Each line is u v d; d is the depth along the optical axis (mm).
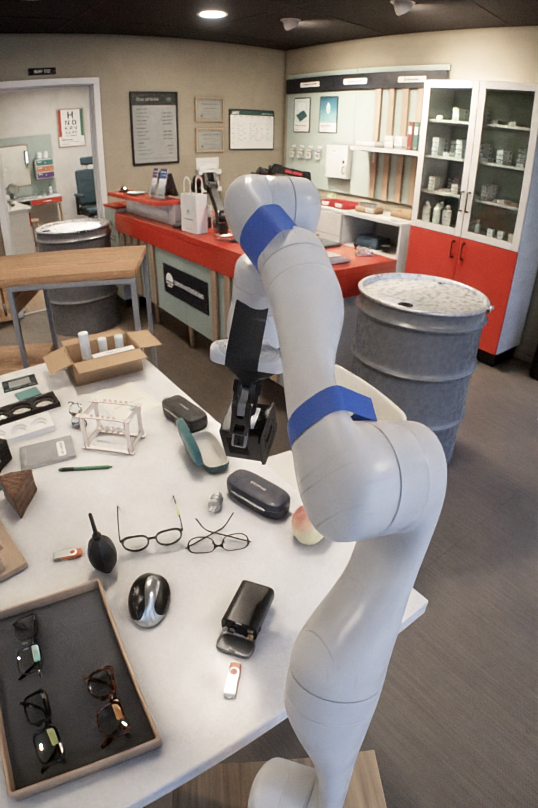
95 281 1944
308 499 360
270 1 2780
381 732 1285
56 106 6619
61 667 708
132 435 1311
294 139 4938
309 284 415
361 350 2252
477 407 2985
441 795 1100
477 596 1729
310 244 440
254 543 988
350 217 4230
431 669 1469
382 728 1296
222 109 4510
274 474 1188
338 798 414
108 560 862
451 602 1710
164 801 1088
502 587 1761
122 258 2126
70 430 1328
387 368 2135
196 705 679
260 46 4397
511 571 1830
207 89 4332
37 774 549
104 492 1108
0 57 3132
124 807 532
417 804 1084
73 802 528
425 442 359
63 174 7200
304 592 881
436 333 1967
